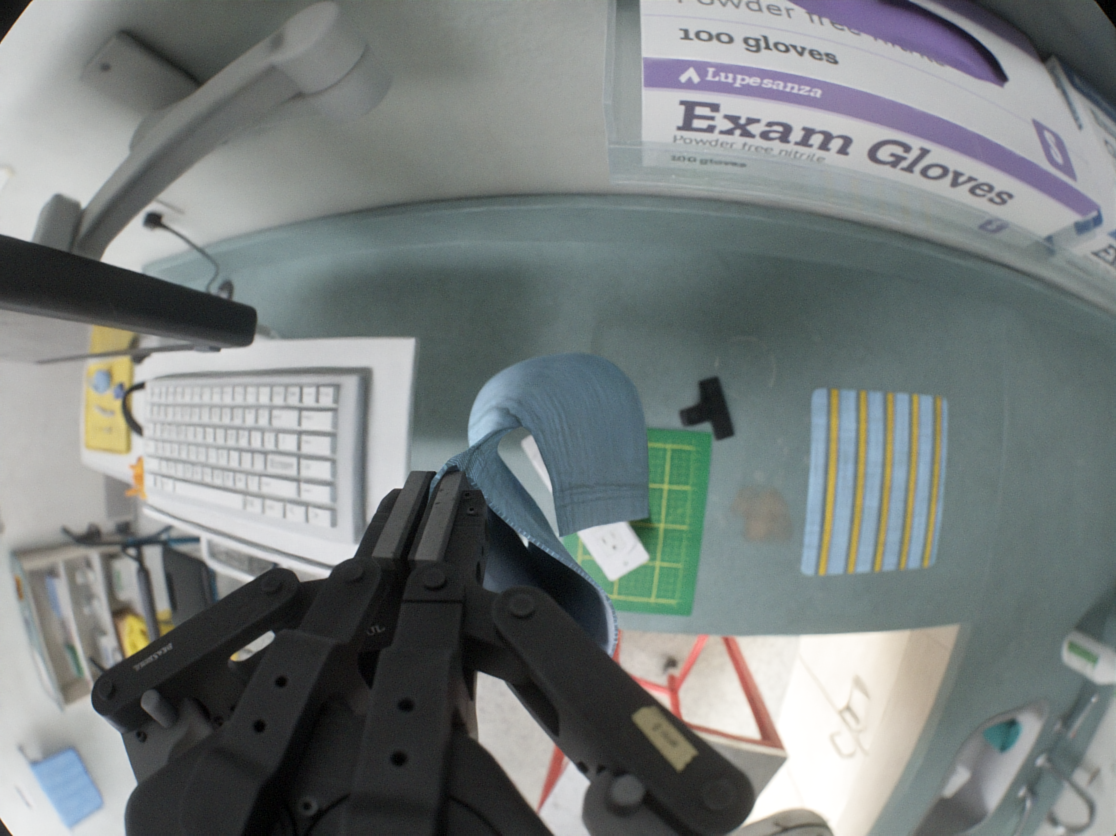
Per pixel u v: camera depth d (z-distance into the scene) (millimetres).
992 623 459
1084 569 414
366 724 52
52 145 173
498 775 53
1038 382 447
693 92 130
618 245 552
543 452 193
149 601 802
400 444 349
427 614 77
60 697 955
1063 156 84
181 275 634
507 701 1469
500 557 177
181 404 376
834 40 103
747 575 529
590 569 557
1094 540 410
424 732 52
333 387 335
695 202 440
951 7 89
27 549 1069
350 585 82
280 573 82
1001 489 463
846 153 143
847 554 506
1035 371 448
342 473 341
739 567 531
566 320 563
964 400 476
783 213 425
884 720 655
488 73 266
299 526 349
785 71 107
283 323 632
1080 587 414
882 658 741
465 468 125
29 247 59
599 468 233
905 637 677
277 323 634
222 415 360
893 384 497
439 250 589
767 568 525
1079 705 375
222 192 401
